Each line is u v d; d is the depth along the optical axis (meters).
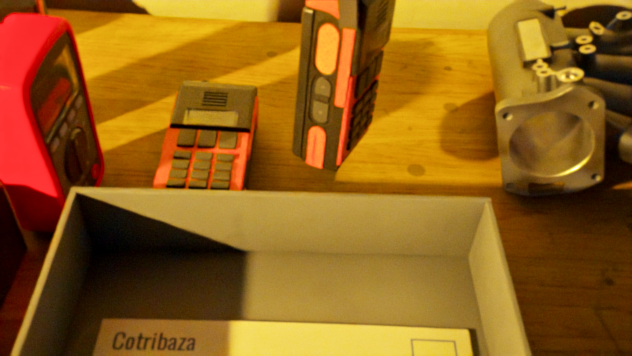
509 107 0.472
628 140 0.491
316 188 0.517
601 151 0.488
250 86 0.537
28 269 0.456
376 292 0.449
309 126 0.438
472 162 0.544
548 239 0.492
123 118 0.562
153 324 0.422
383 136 0.561
